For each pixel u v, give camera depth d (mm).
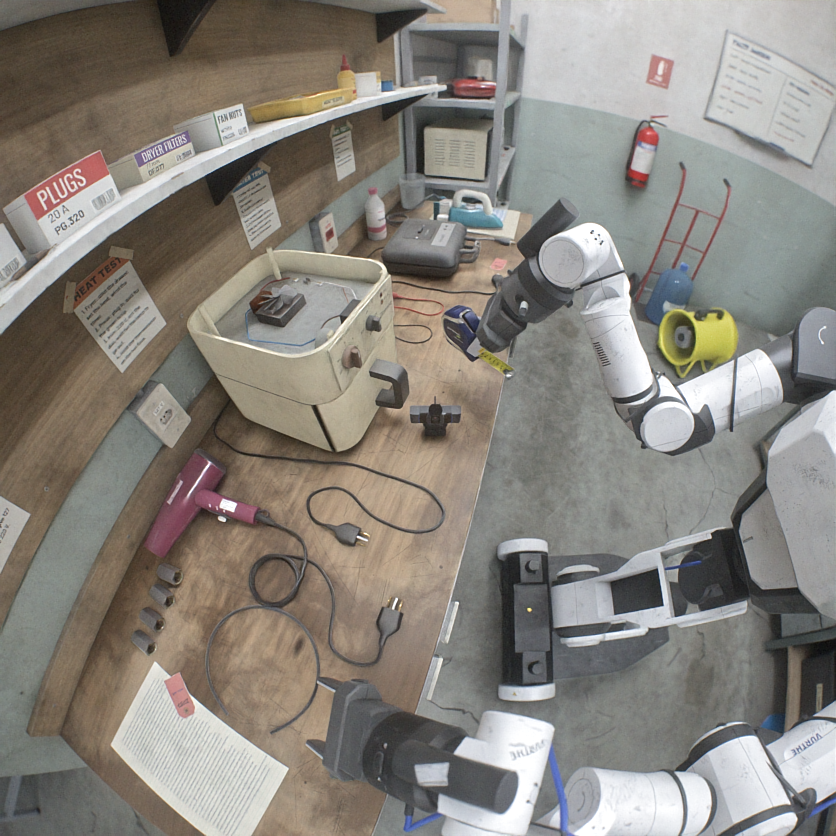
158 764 305
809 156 1153
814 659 707
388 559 549
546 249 381
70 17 138
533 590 1111
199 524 576
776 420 1725
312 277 656
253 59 462
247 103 510
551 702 1005
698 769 179
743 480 1495
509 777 158
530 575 1125
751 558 354
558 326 2225
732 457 1586
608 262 421
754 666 932
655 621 521
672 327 1971
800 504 276
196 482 559
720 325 1707
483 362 810
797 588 266
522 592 1109
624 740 872
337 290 623
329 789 325
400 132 1260
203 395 671
